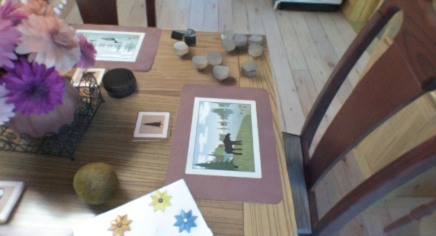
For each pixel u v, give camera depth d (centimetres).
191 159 58.3
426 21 52.7
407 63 55.2
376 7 244.4
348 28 250.2
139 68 78.1
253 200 52.6
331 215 68.8
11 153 58.2
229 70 80.0
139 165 57.4
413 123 107.7
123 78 69.9
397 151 116.2
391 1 64.7
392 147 119.4
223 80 76.9
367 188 56.8
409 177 49.9
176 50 80.2
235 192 53.6
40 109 46.3
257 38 85.1
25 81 43.0
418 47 53.2
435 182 116.4
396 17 120.1
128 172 56.2
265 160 58.9
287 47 225.4
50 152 58.7
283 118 171.8
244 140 62.3
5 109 43.3
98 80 73.5
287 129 165.9
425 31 52.4
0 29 39.8
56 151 59.0
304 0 258.4
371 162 134.1
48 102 45.7
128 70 72.1
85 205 51.2
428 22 52.3
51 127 54.7
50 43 45.6
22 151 56.8
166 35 91.2
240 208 52.0
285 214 51.6
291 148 98.2
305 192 87.8
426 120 100.5
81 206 51.1
